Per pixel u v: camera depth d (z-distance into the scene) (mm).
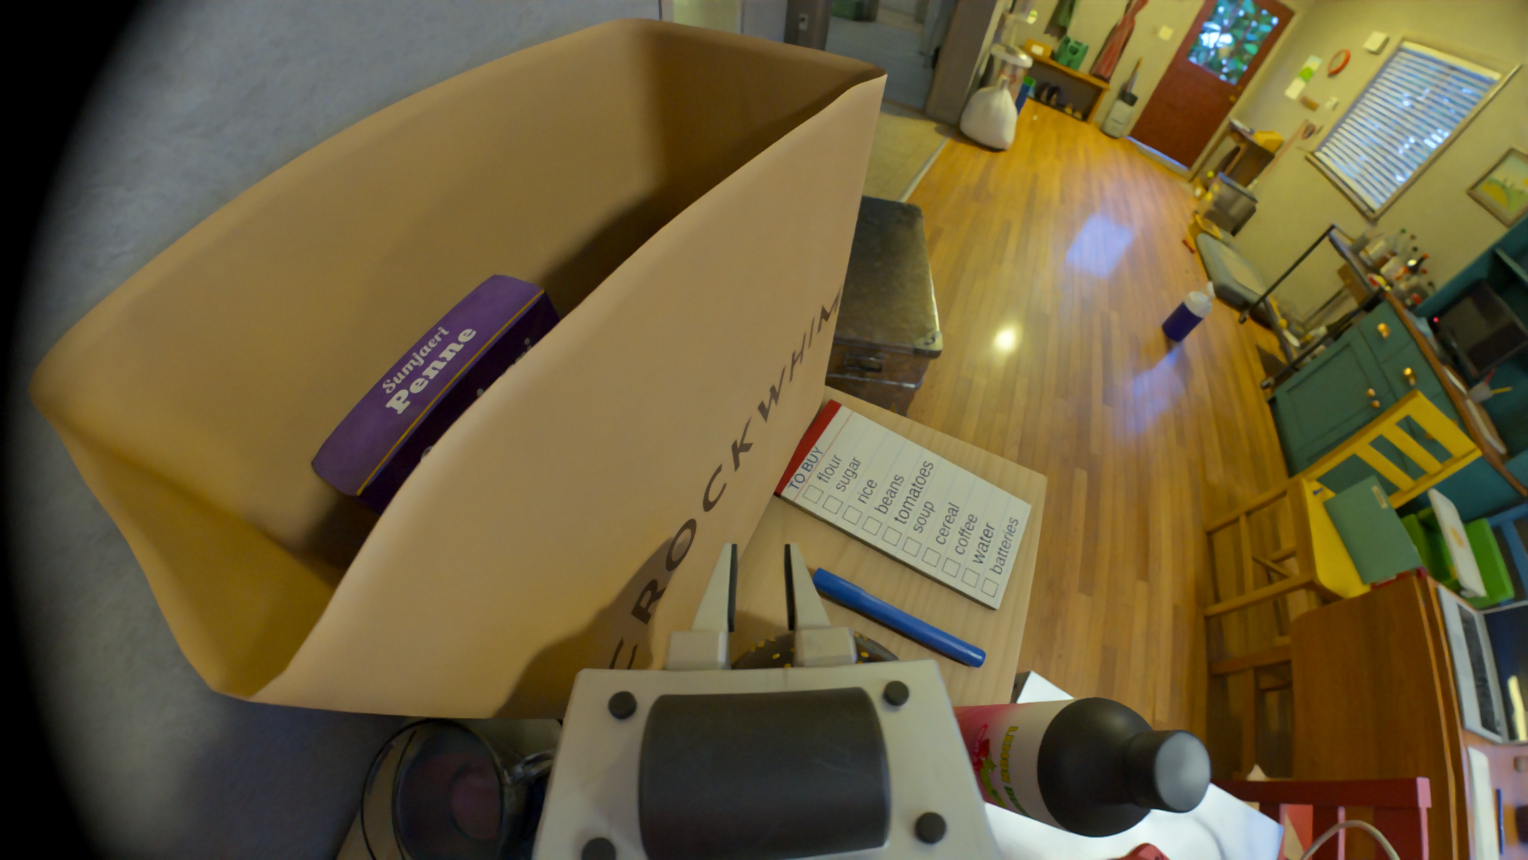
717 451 188
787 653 213
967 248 2148
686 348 121
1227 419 1964
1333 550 1054
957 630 331
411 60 112
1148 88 3875
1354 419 1526
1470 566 942
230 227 71
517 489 77
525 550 85
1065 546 1403
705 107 215
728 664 117
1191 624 1353
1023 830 376
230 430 91
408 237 135
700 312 120
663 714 72
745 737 71
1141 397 1869
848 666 103
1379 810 335
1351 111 2152
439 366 145
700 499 190
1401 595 709
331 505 140
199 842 85
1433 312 1360
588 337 79
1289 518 1732
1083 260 2380
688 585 220
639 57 196
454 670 68
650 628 186
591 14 177
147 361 60
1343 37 2183
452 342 151
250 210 75
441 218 146
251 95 68
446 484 59
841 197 205
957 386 1646
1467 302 1187
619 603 146
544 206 198
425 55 115
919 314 1275
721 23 2257
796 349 242
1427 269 1525
